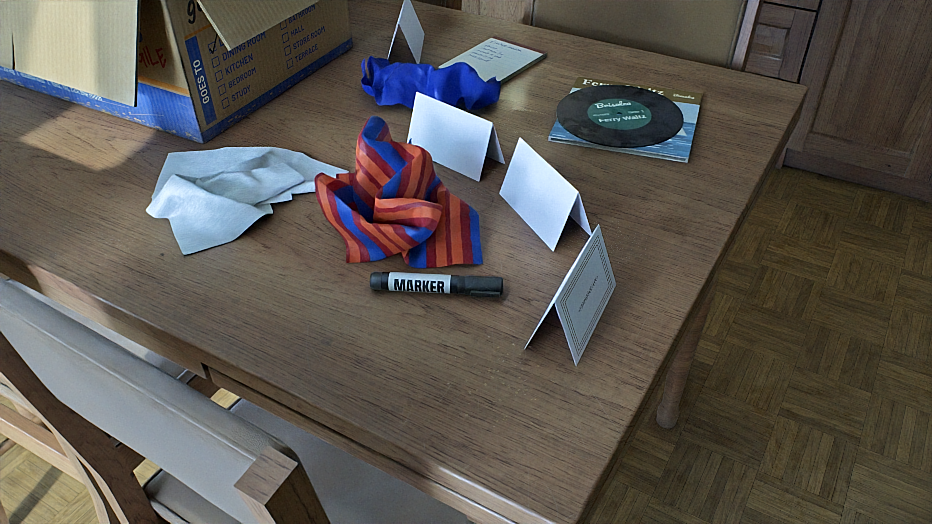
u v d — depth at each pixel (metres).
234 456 0.520
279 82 1.133
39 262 0.850
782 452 1.545
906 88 2.013
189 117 1.017
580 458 0.642
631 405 0.685
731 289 1.922
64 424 0.801
